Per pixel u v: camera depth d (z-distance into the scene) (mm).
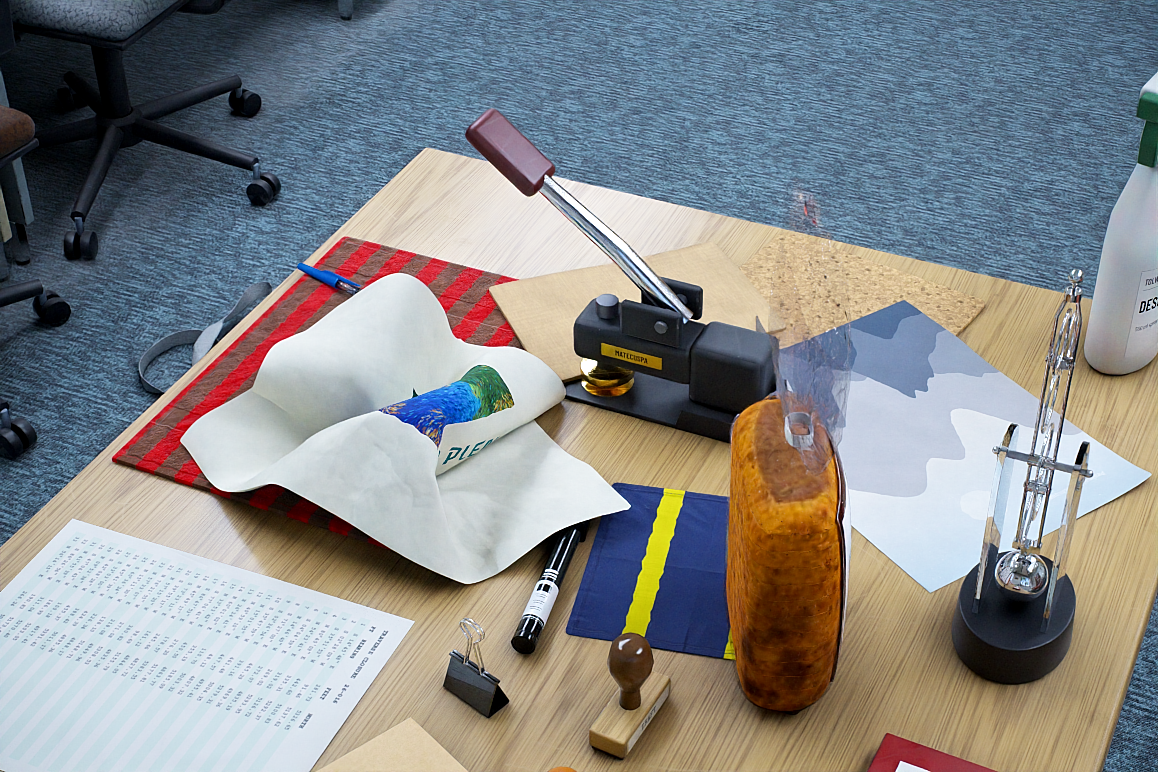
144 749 1148
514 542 1284
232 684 1192
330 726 1162
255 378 1454
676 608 1243
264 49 3923
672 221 1643
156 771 1133
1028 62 3829
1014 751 1139
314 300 1541
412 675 1197
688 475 1357
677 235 1624
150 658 1212
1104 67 3807
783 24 3987
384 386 1337
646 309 1358
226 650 1217
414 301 1372
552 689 1186
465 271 1574
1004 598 1205
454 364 1425
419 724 1163
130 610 1249
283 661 1208
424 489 1252
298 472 1264
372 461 1269
